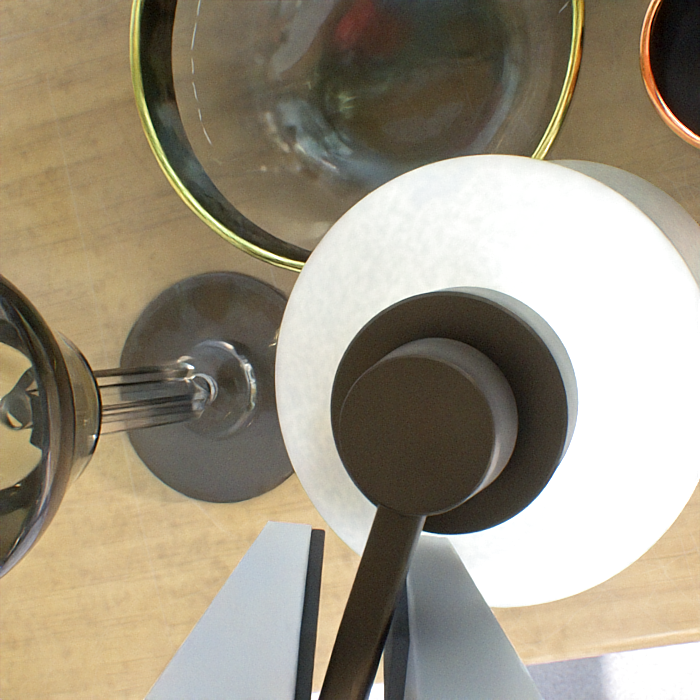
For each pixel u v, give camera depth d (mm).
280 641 161
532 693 154
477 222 207
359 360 187
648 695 1303
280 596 174
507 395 172
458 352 169
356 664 173
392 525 171
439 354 165
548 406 182
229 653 157
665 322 205
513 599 217
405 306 185
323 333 214
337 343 211
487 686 155
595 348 199
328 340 213
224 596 173
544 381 181
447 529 186
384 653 189
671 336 205
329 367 212
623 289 203
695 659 1289
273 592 176
